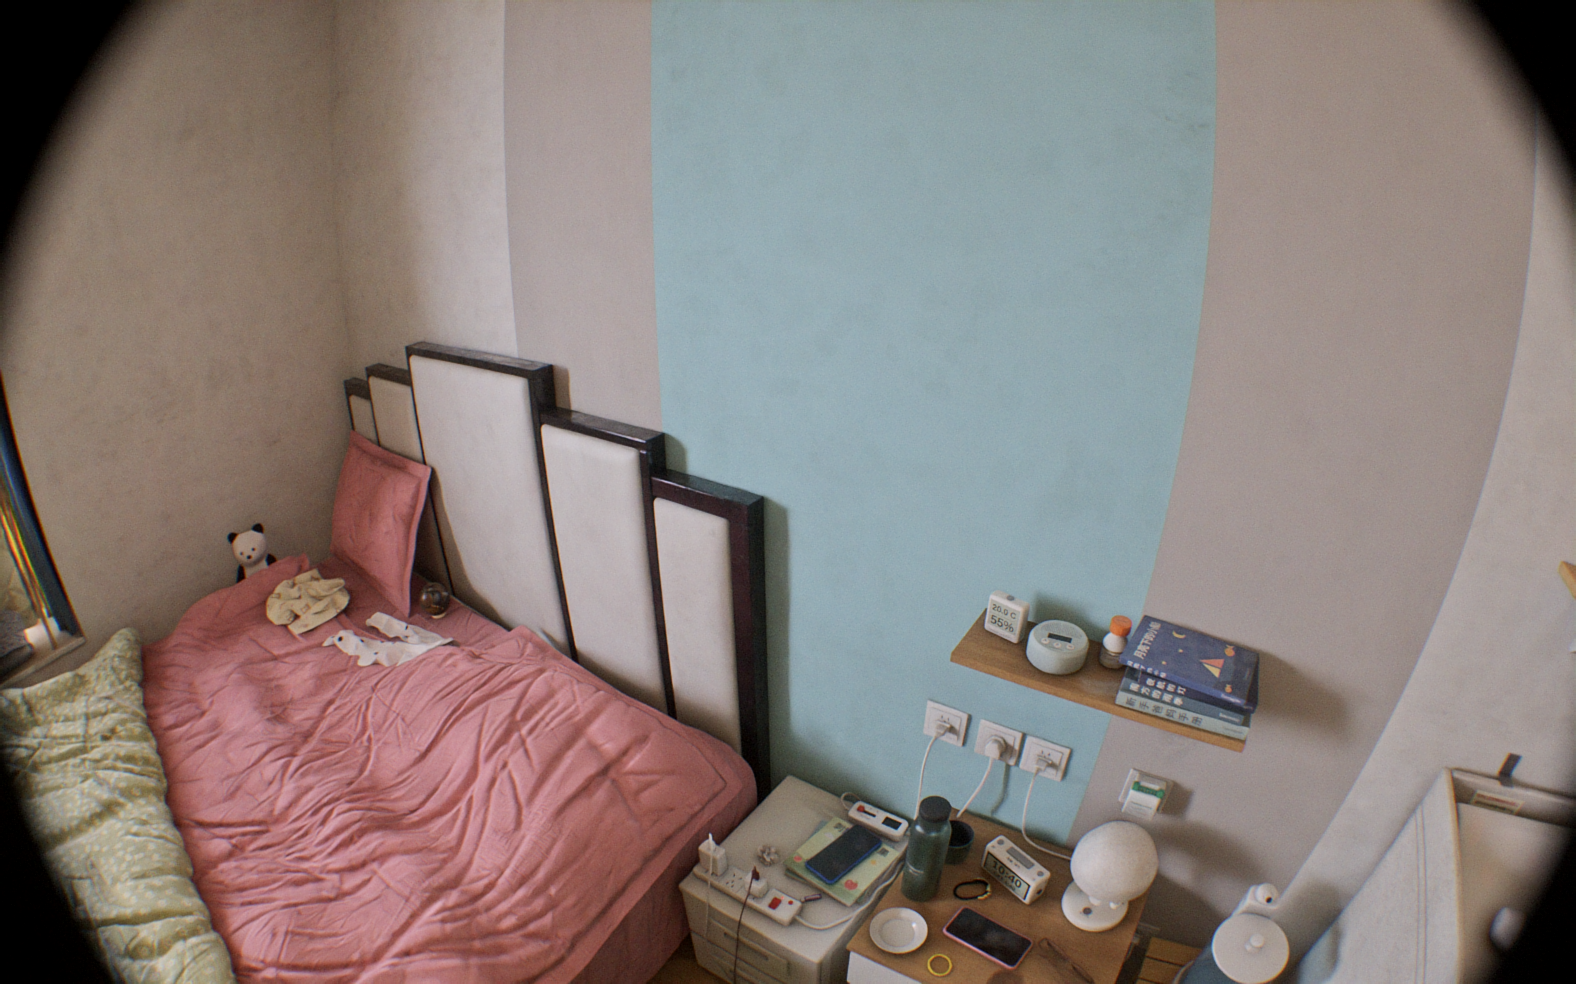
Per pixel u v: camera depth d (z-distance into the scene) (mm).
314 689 1593
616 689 1692
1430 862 705
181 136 1462
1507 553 686
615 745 1405
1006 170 948
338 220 2058
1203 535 976
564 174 1406
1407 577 800
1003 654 1112
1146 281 900
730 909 1308
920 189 1029
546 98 1358
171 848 969
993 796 1375
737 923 1292
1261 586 945
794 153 1116
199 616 1698
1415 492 761
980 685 1298
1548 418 597
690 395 1430
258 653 1695
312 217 1992
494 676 1553
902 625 1347
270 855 1117
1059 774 1259
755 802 1600
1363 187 674
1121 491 1029
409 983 921
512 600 1975
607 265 1429
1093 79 826
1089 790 1242
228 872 1035
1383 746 881
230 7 1405
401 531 1992
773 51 1059
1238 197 783
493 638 1938
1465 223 600
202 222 1641
